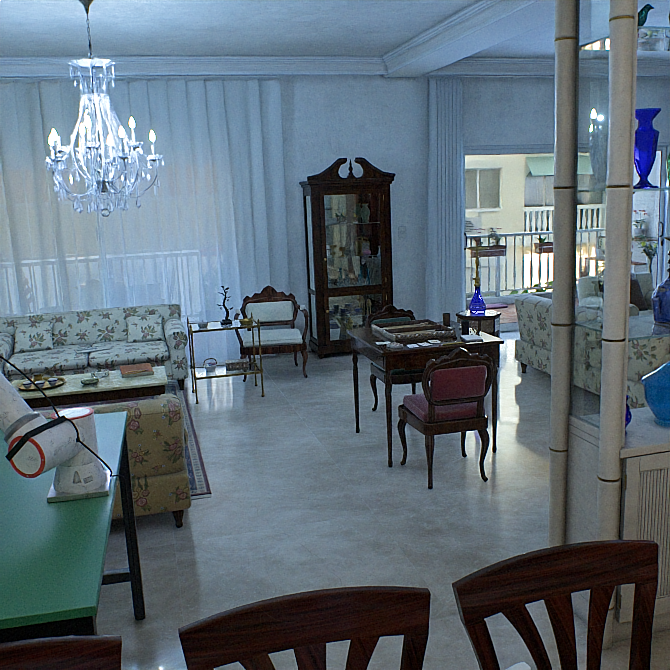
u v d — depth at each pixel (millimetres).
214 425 5542
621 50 2287
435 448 4861
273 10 5319
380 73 7460
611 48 2308
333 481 4379
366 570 3334
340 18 5657
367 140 7761
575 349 5744
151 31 5809
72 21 5353
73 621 1509
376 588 1479
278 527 3803
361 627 1465
